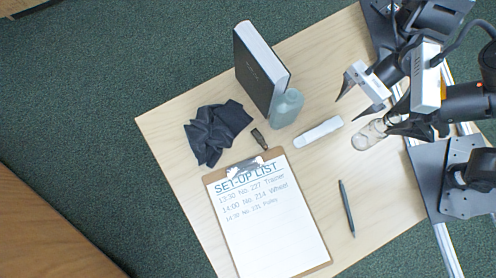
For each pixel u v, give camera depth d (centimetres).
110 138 156.4
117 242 146.2
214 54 166.6
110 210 149.2
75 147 155.3
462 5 53.0
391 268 145.0
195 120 77.3
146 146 155.8
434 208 73.2
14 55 165.1
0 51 165.4
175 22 170.2
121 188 151.3
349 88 70.7
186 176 76.8
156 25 169.7
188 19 170.6
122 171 153.1
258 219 74.4
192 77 163.7
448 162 74.5
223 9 172.1
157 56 165.9
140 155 154.8
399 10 79.3
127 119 158.6
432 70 38.5
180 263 144.5
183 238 146.8
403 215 75.4
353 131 79.7
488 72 35.0
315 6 173.1
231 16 171.3
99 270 121.8
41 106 159.5
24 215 118.2
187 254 145.3
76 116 158.6
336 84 82.3
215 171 76.8
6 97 160.3
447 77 81.2
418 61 39.5
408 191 76.6
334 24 85.9
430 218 72.8
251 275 71.8
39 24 169.0
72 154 154.6
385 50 81.5
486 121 160.3
